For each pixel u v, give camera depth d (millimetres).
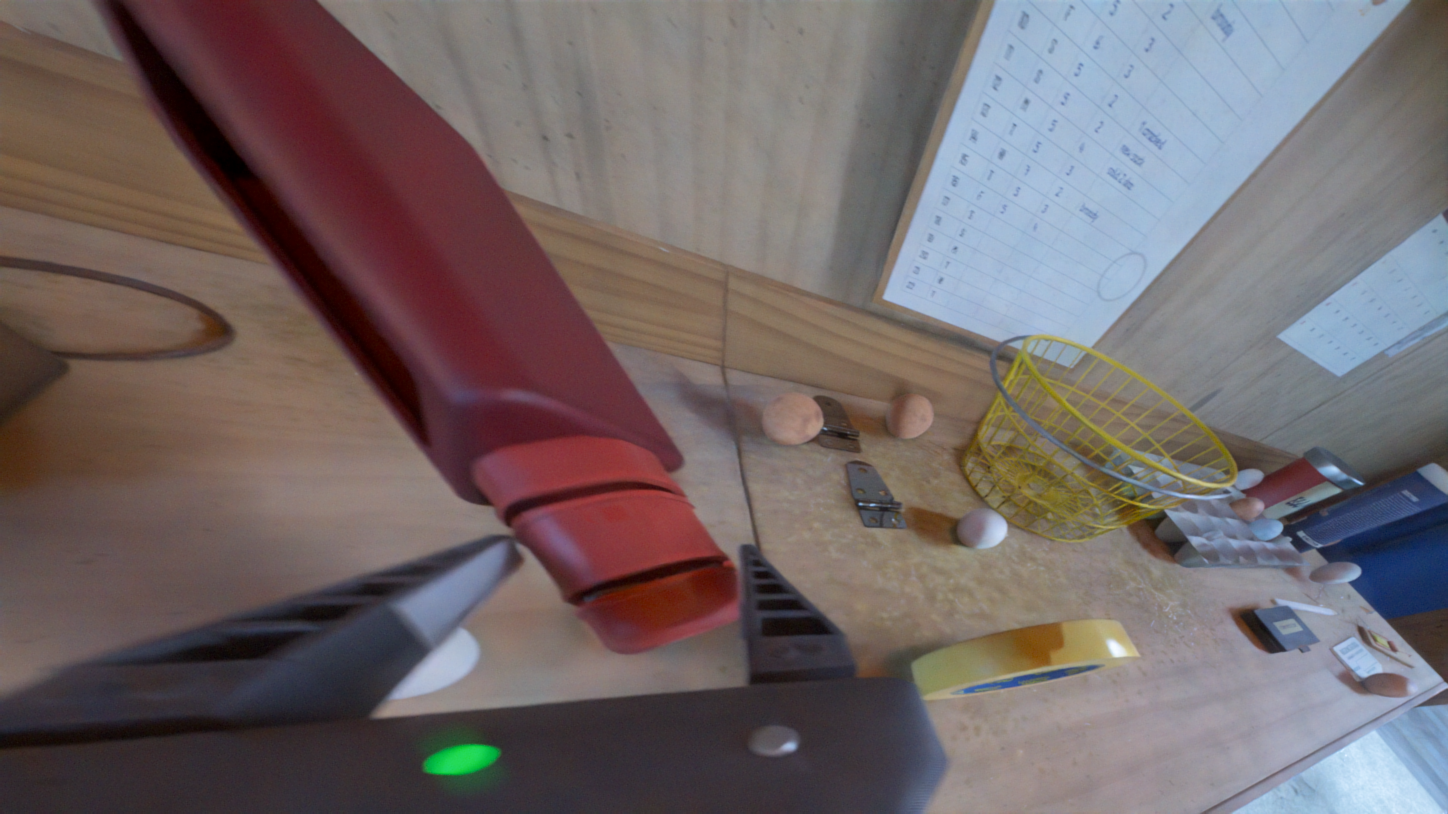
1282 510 697
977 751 244
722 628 224
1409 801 1951
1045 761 259
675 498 123
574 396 100
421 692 146
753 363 354
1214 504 596
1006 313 346
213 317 206
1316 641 487
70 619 136
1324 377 554
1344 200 333
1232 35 217
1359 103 274
